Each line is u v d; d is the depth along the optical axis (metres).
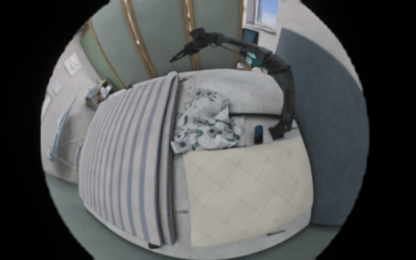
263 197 0.261
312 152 0.365
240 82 0.507
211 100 0.465
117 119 0.489
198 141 0.453
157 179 0.342
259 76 0.539
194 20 0.428
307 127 0.409
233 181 0.296
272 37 0.496
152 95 0.542
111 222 0.217
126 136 0.426
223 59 0.809
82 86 0.734
